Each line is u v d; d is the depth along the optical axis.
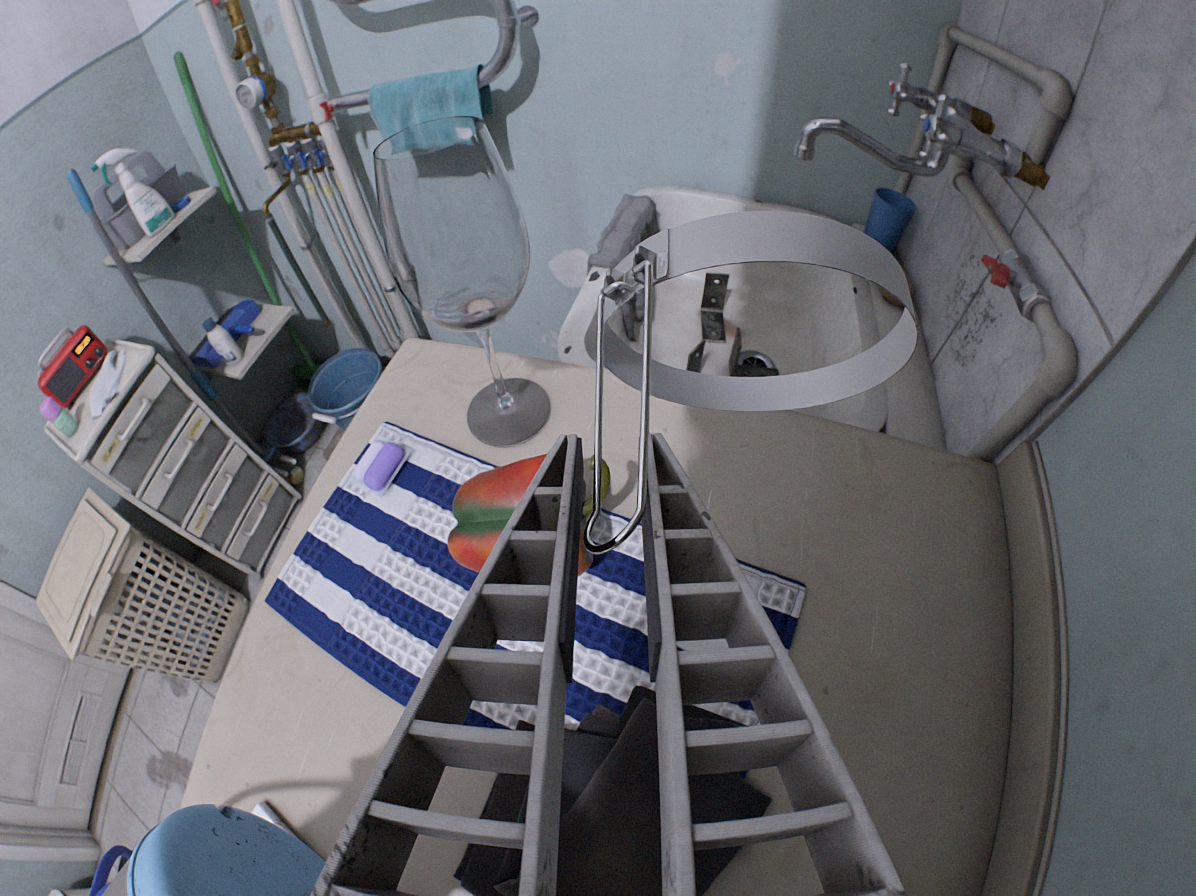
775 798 0.218
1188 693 0.085
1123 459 0.180
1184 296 0.121
